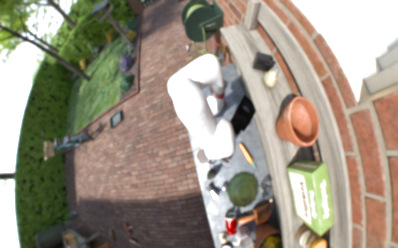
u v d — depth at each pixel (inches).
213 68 10.46
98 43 114.52
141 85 79.12
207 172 25.83
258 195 22.03
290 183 10.82
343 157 5.54
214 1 29.77
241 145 24.47
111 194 66.21
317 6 6.22
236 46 16.71
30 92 51.79
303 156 11.17
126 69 82.33
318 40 6.40
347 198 4.44
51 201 57.23
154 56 82.99
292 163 11.38
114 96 82.98
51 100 83.67
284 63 13.40
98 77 99.52
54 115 87.52
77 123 94.90
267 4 11.33
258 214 20.83
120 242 56.24
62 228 51.10
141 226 56.95
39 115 64.19
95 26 90.47
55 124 87.86
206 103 8.87
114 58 96.89
